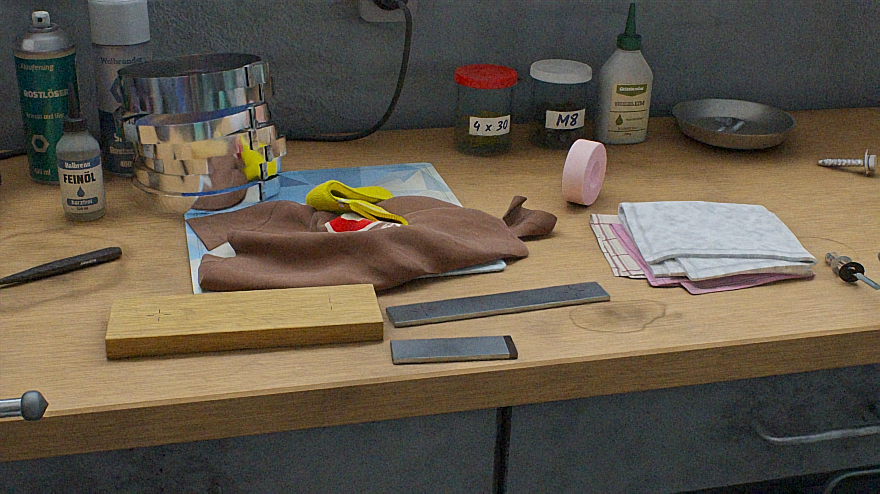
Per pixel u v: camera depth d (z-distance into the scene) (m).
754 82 1.493
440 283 0.973
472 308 0.920
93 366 0.824
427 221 1.031
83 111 1.288
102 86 1.158
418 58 1.362
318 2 1.303
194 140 1.051
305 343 0.862
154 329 0.843
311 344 0.864
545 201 1.165
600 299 0.949
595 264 1.020
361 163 1.259
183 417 0.791
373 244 0.953
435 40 1.358
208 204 1.093
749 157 1.319
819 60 1.503
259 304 0.887
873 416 1.020
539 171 1.251
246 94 1.088
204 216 1.085
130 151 1.184
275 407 0.807
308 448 0.878
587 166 1.119
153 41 1.275
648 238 1.030
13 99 1.262
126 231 1.060
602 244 1.059
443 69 1.376
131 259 1.001
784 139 1.345
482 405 0.852
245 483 0.877
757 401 0.976
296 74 1.333
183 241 1.042
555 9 1.379
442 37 1.358
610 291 0.968
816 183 1.241
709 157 1.314
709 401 0.962
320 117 1.362
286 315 0.871
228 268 0.941
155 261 0.999
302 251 0.967
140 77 1.147
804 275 1.003
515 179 1.224
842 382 0.992
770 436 0.959
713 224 1.057
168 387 0.799
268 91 1.118
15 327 0.876
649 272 0.996
